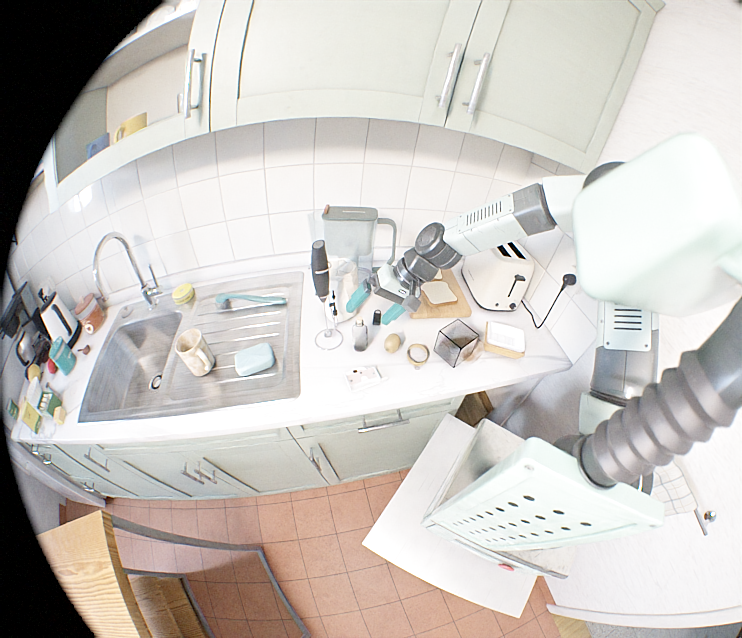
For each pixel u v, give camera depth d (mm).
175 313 555
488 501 190
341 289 608
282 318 660
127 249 351
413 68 303
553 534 185
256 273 746
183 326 533
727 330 58
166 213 435
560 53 305
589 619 681
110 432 271
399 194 775
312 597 785
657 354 234
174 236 503
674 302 88
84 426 217
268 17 112
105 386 352
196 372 459
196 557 660
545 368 773
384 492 1231
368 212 649
